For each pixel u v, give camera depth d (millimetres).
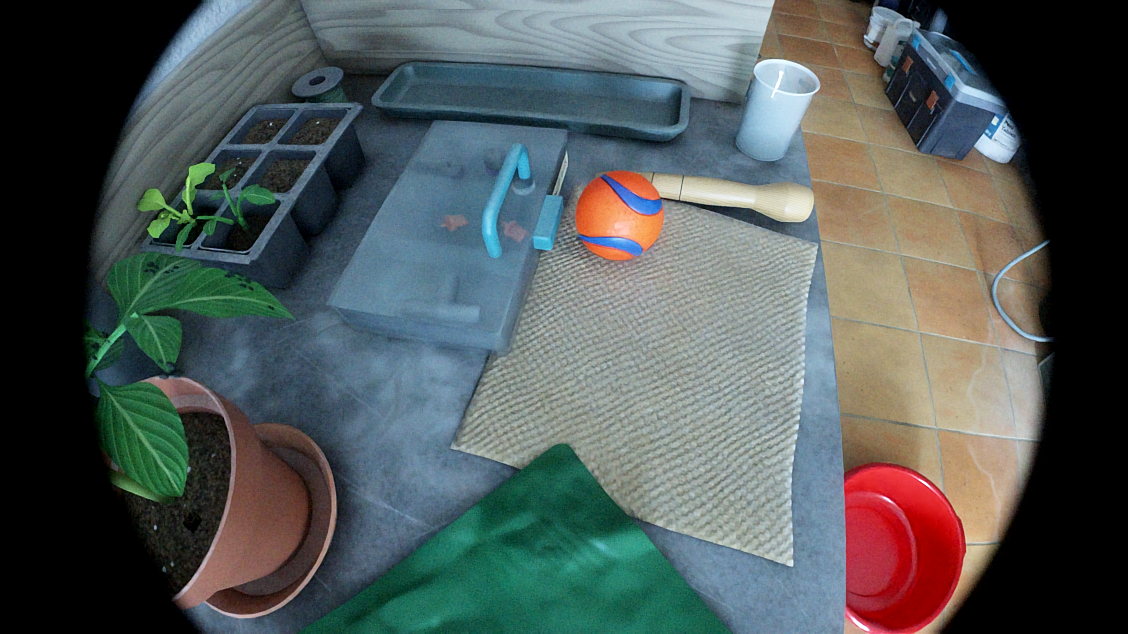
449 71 455
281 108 368
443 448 262
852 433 1095
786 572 220
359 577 225
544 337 298
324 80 408
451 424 270
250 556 175
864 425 1104
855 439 1086
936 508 885
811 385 276
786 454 252
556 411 271
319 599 218
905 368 1184
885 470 915
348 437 267
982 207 1522
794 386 274
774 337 293
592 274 325
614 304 311
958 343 1218
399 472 255
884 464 918
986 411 1100
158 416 120
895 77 1818
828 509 236
